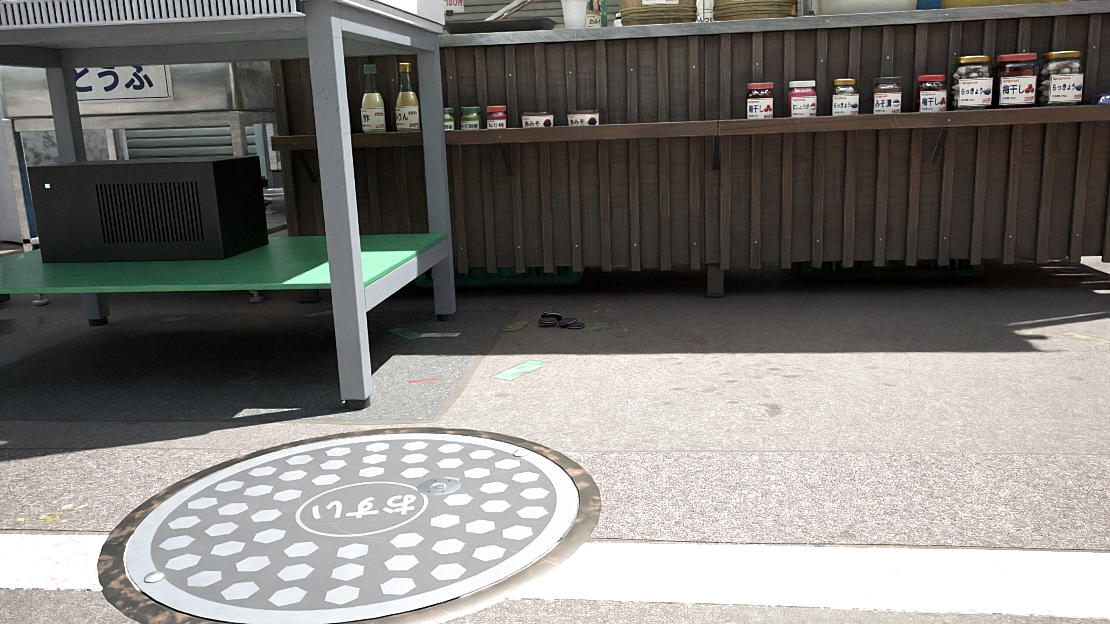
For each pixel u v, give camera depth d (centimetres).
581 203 257.7
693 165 250.3
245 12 155.5
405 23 203.2
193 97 267.3
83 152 248.2
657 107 249.7
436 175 235.5
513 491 132.7
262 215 226.8
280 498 133.6
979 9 232.6
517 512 125.7
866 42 240.1
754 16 245.7
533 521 122.8
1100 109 224.2
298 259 203.0
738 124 234.7
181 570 113.4
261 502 132.5
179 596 107.3
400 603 103.6
